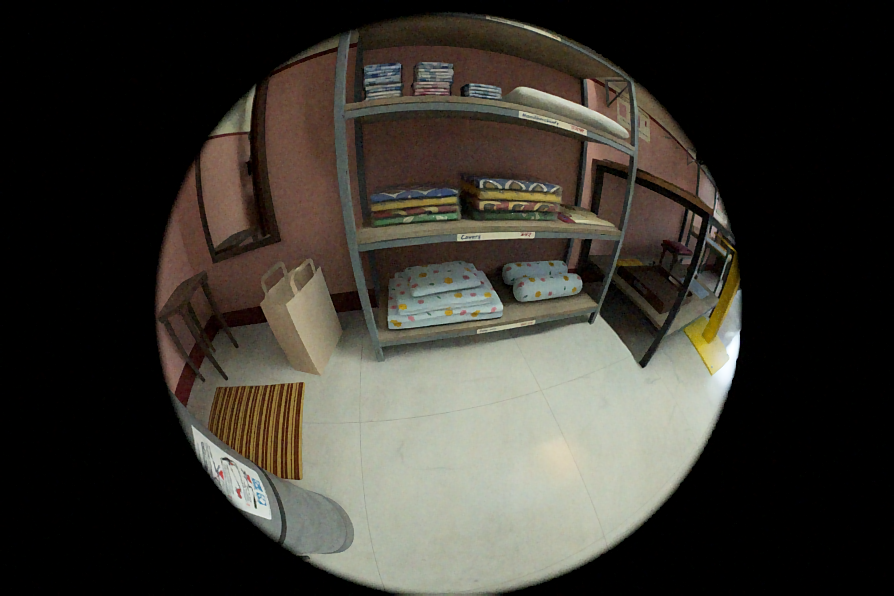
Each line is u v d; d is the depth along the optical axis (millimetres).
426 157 769
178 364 510
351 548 312
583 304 944
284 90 420
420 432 645
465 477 528
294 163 646
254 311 967
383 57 459
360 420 665
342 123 388
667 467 379
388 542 352
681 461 362
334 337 910
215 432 461
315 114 550
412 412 701
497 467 548
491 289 930
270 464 460
